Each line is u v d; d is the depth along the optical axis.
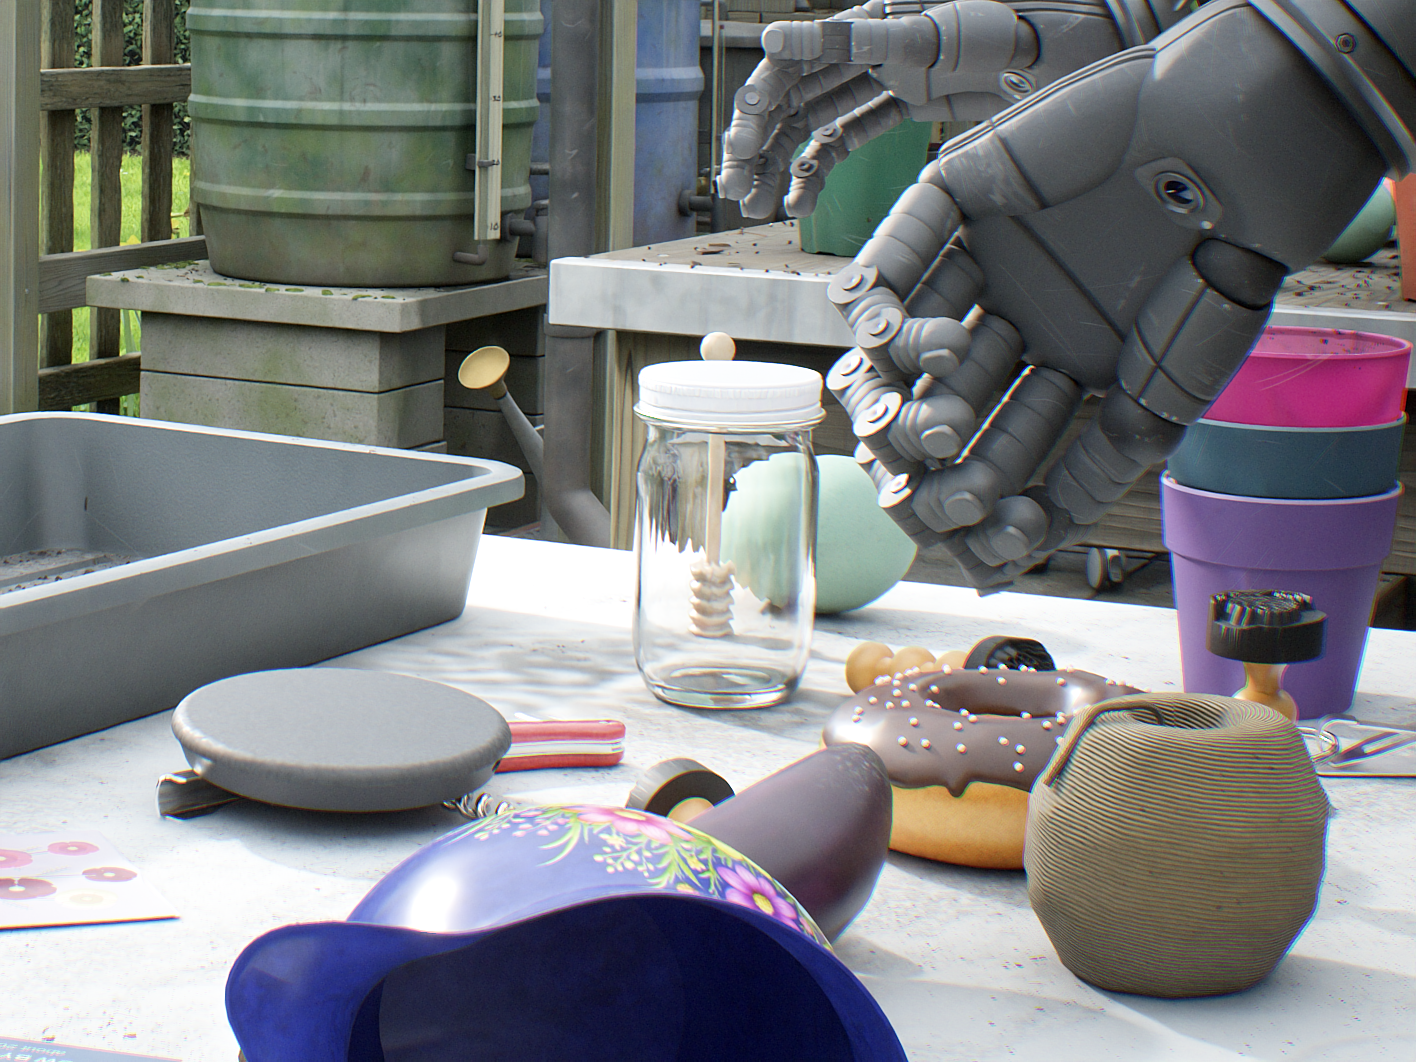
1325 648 0.997
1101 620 1.165
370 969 0.487
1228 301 0.613
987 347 0.642
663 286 1.869
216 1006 0.731
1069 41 1.088
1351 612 0.998
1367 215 1.897
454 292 4.982
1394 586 2.997
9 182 5.136
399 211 4.971
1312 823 0.719
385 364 4.914
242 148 5.041
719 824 0.733
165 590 0.986
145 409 5.126
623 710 1.028
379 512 1.088
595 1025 0.596
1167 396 0.622
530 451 4.899
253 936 0.786
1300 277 1.852
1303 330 1.056
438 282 5.033
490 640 1.135
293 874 0.841
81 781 0.934
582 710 1.028
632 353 1.924
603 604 1.199
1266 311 0.618
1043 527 0.605
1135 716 0.752
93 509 1.288
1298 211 0.599
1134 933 0.718
